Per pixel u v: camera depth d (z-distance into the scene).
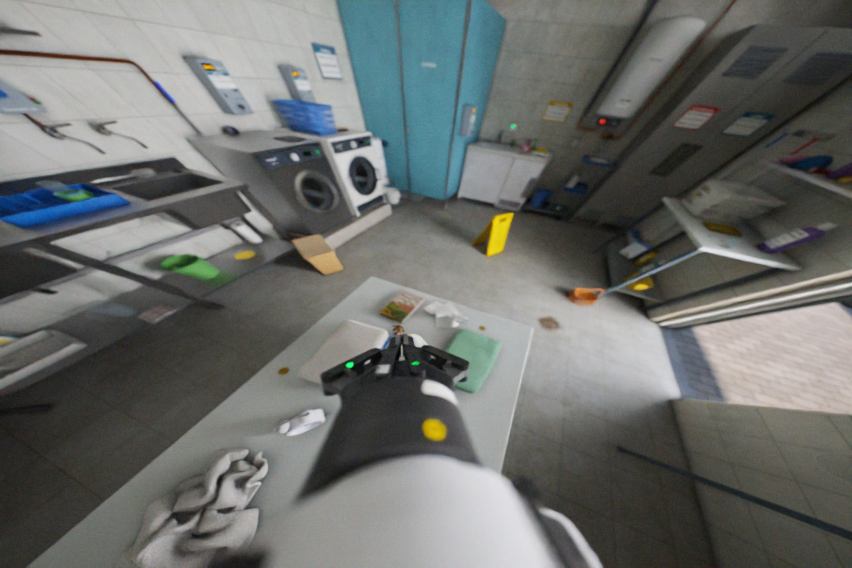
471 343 0.613
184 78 1.162
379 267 2.004
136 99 1.070
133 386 1.141
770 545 0.790
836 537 0.695
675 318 1.678
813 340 1.824
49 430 0.986
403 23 1.550
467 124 2.110
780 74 1.435
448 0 1.385
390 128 2.281
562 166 2.749
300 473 0.417
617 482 1.032
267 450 0.437
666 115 1.837
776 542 0.782
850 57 1.304
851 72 1.344
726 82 1.537
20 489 0.853
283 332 1.442
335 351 0.516
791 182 1.382
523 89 2.228
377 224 2.558
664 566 0.857
